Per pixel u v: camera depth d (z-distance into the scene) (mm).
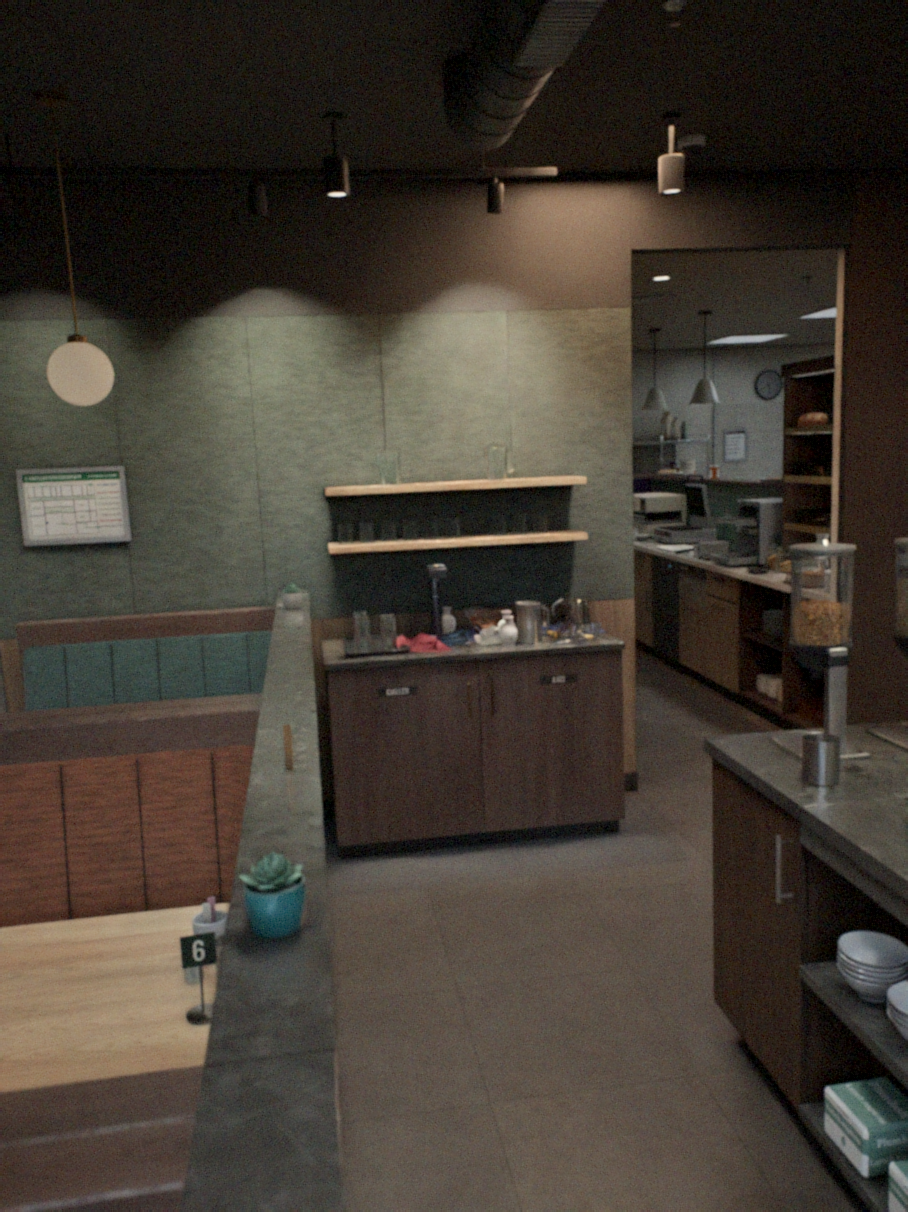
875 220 4940
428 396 4752
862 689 5313
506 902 4003
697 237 4825
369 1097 2845
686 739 6056
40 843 2764
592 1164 2551
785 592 5950
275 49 3138
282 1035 1122
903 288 5013
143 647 4606
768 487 7472
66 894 2778
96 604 4675
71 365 3506
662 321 8148
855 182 4897
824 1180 2472
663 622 7948
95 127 3804
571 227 4731
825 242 4920
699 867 4255
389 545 4599
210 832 2828
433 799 4449
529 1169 2542
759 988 2738
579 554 4977
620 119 3956
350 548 4575
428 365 4731
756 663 6651
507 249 4704
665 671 7840
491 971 3487
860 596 5231
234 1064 1073
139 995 2011
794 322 8701
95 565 4648
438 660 4350
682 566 7468
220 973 1261
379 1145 2651
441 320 4708
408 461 4785
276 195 4521
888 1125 2287
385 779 4402
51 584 4632
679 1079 2868
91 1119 1108
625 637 5078
